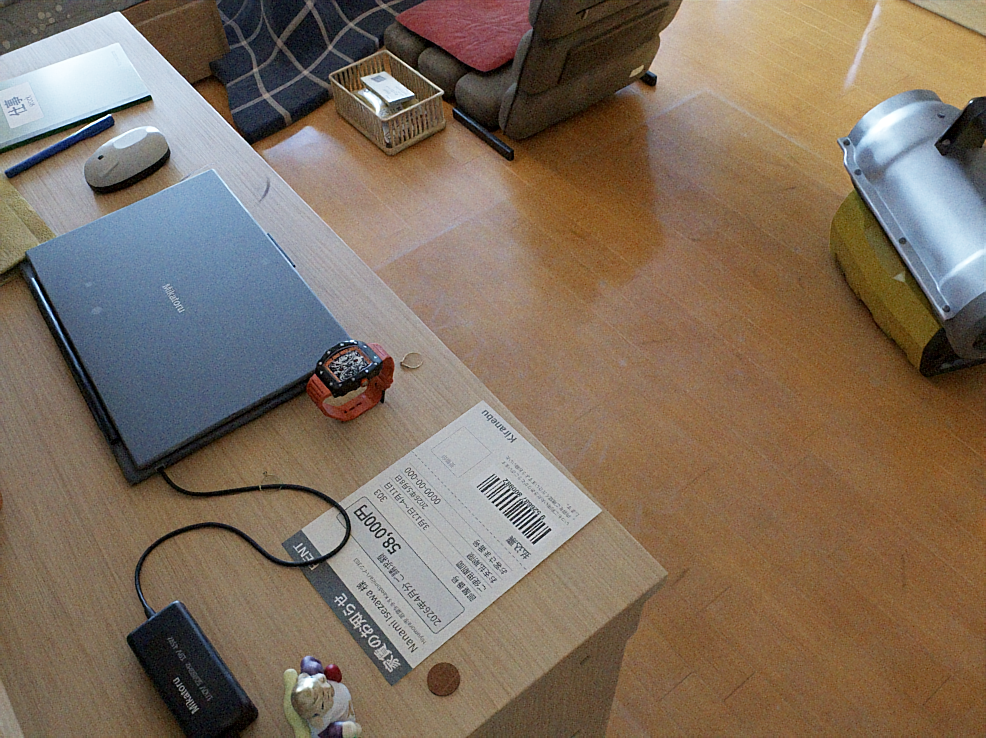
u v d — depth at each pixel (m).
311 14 2.333
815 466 1.523
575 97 2.055
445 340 1.743
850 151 1.642
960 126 1.466
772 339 1.709
